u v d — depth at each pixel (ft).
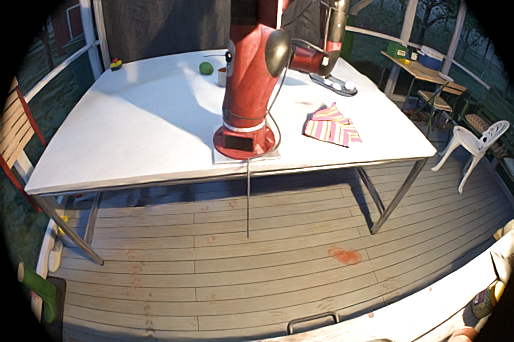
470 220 4.840
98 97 3.485
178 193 5.170
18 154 2.663
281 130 2.838
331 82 3.759
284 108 3.204
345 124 2.994
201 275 3.917
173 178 2.350
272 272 4.050
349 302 3.632
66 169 2.220
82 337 2.594
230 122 2.256
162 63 4.489
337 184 5.596
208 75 3.935
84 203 4.710
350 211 5.054
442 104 6.396
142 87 3.649
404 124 3.230
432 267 3.993
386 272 4.012
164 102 3.247
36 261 3.757
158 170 2.291
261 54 1.817
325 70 2.257
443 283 1.167
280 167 2.518
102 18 3.604
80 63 6.397
